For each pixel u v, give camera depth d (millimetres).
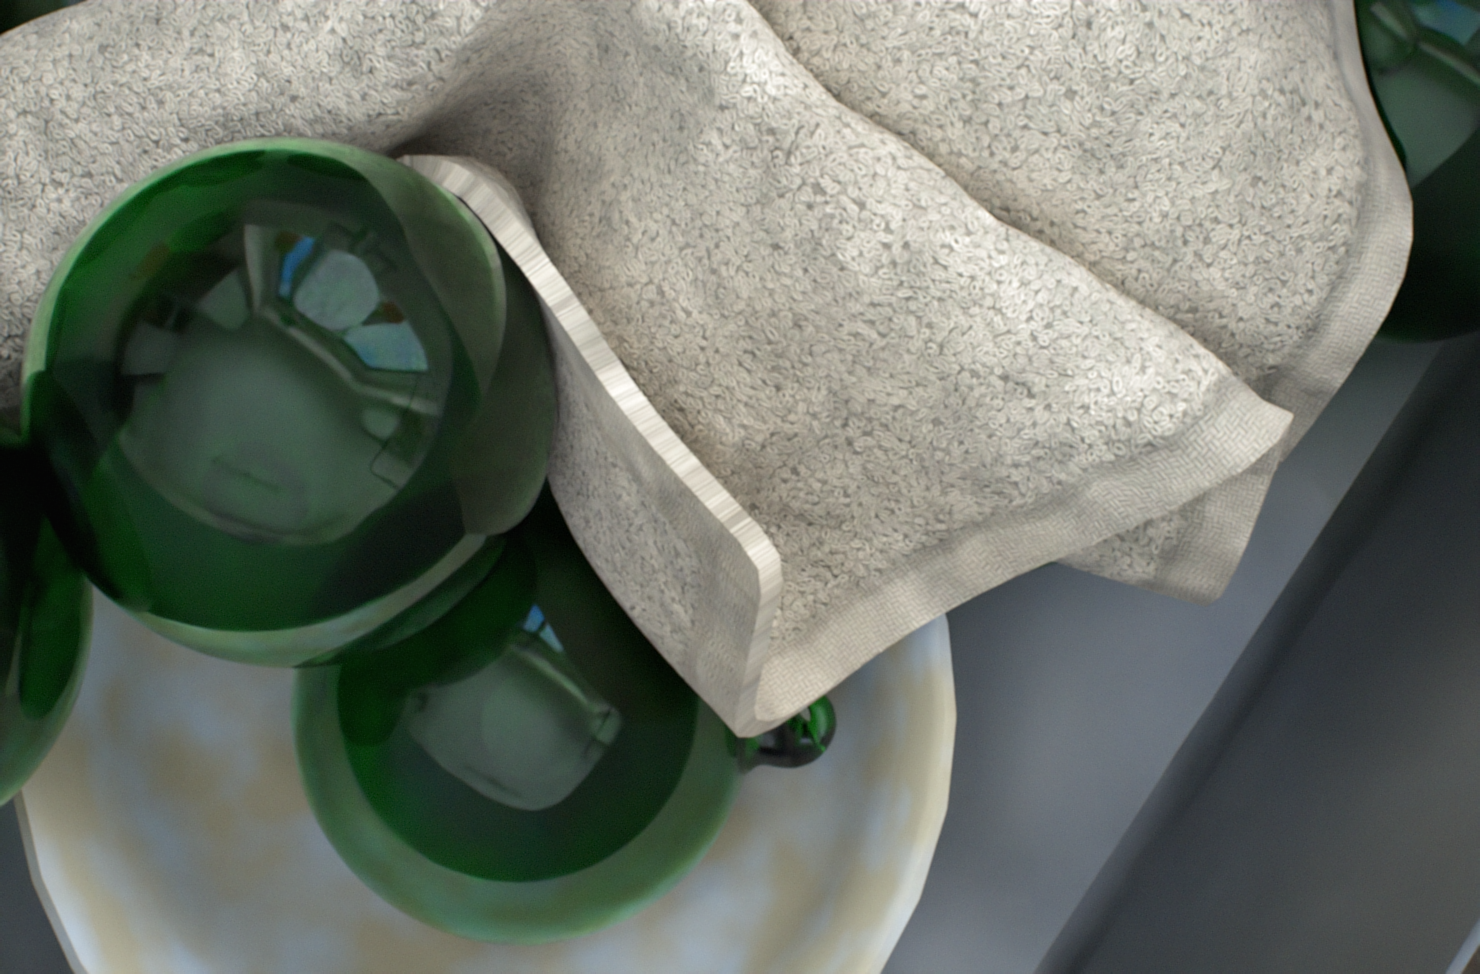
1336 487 472
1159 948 410
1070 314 351
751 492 376
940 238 346
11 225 391
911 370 356
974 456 365
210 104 381
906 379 357
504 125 411
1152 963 408
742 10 345
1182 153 354
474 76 385
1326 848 361
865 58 348
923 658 399
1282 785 405
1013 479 366
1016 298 349
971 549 377
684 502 341
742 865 436
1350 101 378
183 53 382
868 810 415
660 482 344
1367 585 438
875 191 343
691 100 350
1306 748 406
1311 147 365
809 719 437
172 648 430
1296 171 363
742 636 347
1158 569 387
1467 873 302
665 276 363
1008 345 351
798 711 384
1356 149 371
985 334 350
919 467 369
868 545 380
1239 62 354
